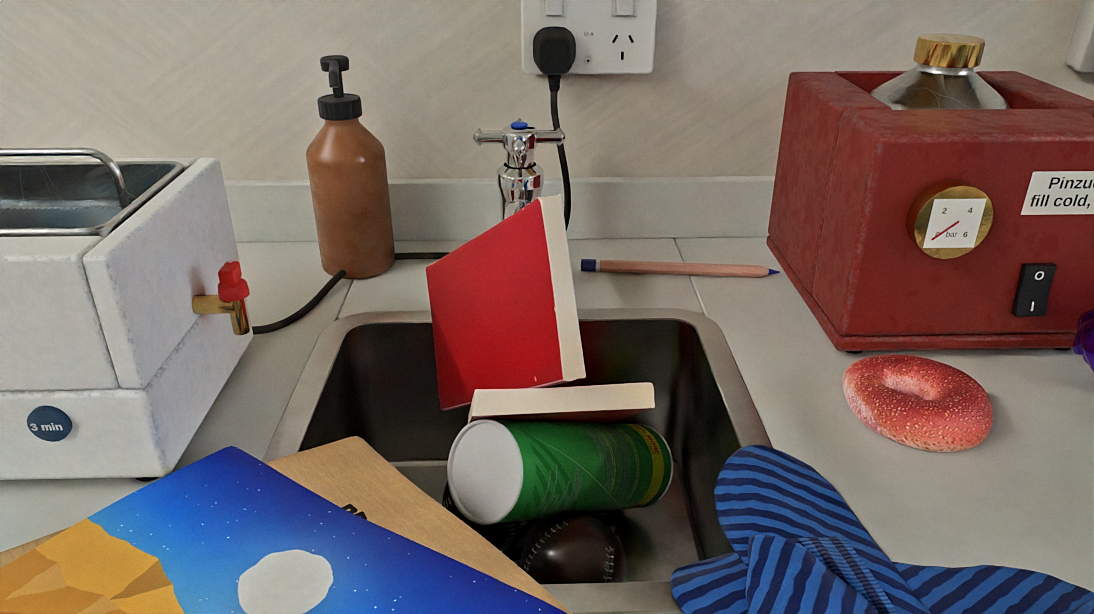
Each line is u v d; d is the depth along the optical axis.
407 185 0.764
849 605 0.366
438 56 0.725
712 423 0.580
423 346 0.652
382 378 0.665
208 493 0.443
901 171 0.525
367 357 0.653
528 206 0.506
